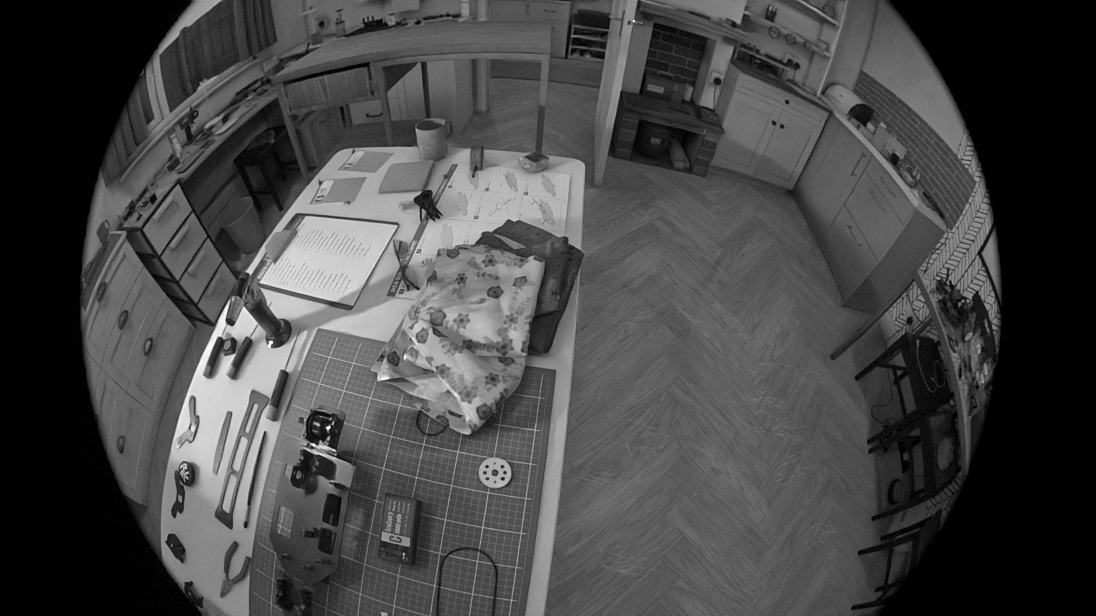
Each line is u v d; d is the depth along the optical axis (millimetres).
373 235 686
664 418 1257
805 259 1884
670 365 1393
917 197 991
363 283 612
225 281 1364
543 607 335
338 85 936
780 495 1049
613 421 1245
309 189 787
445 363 503
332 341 537
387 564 347
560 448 474
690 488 1093
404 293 607
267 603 251
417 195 755
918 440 983
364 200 759
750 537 957
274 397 449
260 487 372
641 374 1364
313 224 702
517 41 890
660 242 1815
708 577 878
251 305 439
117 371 621
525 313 540
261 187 1991
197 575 217
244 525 320
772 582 823
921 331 1123
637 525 1015
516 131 2422
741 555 917
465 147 2253
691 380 1356
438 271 599
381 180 807
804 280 1766
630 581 891
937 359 930
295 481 344
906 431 877
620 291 1600
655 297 1595
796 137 1869
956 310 714
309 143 1904
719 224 1968
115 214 687
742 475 1113
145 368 842
